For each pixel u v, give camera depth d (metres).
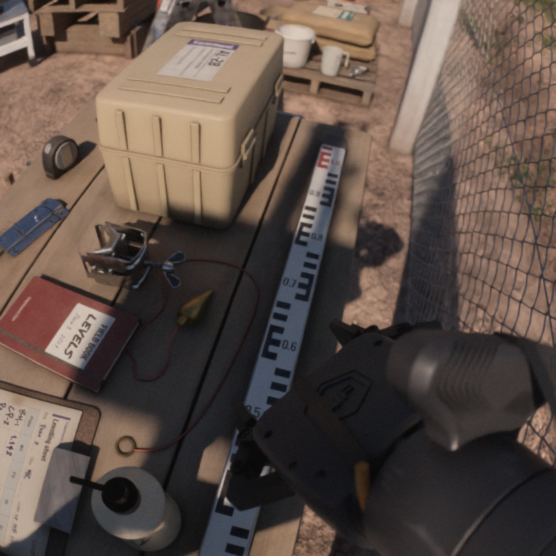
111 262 0.600
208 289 0.659
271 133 0.890
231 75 0.636
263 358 0.570
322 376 0.266
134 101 0.574
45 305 0.597
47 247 0.679
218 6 1.530
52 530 0.425
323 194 0.772
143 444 0.510
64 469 0.458
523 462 0.142
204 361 0.588
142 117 0.583
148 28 3.035
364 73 2.533
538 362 0.163
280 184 0.816
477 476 0.141
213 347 0.607
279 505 0.482
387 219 1.929
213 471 0.500
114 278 0.629
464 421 0.158
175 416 0.537
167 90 0.590
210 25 0.760
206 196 0.670
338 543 1.125
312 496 0.196
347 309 1.619
